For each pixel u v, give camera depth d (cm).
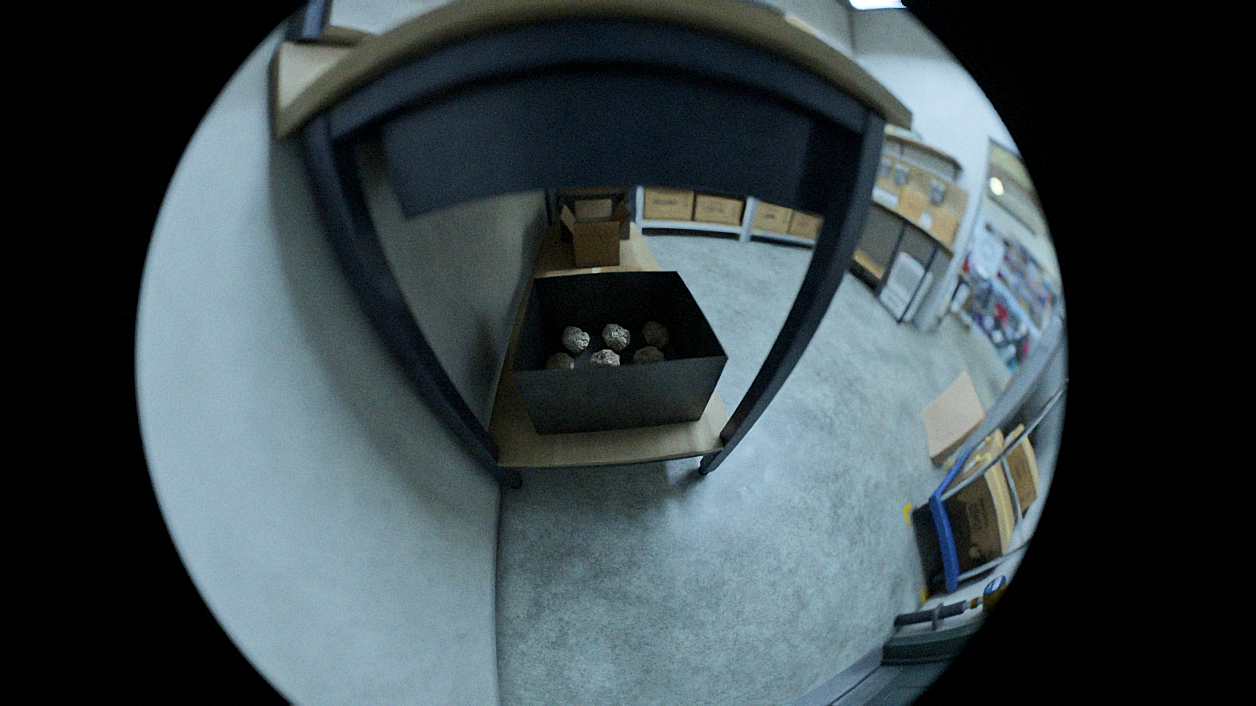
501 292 82.9
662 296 74.0
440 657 18.7
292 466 11.9
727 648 33.4
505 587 48.4
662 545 57.0
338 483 17.6
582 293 71.4
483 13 5.2
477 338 63.4
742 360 102.4
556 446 57.1
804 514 56.3
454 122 15.2
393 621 15.6
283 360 12.7
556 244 139.6
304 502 12.0
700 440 56.9
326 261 17.6
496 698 22.3
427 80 9.3
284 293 12.4
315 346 17.1
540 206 152.2
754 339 111.5
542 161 19.5
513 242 96.0
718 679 26.7
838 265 22.3
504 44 8.6
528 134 17.5
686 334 65.3
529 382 45.4
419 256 37.2
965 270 67.6
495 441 57.8
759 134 16.9
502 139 17.4
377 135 15.8
